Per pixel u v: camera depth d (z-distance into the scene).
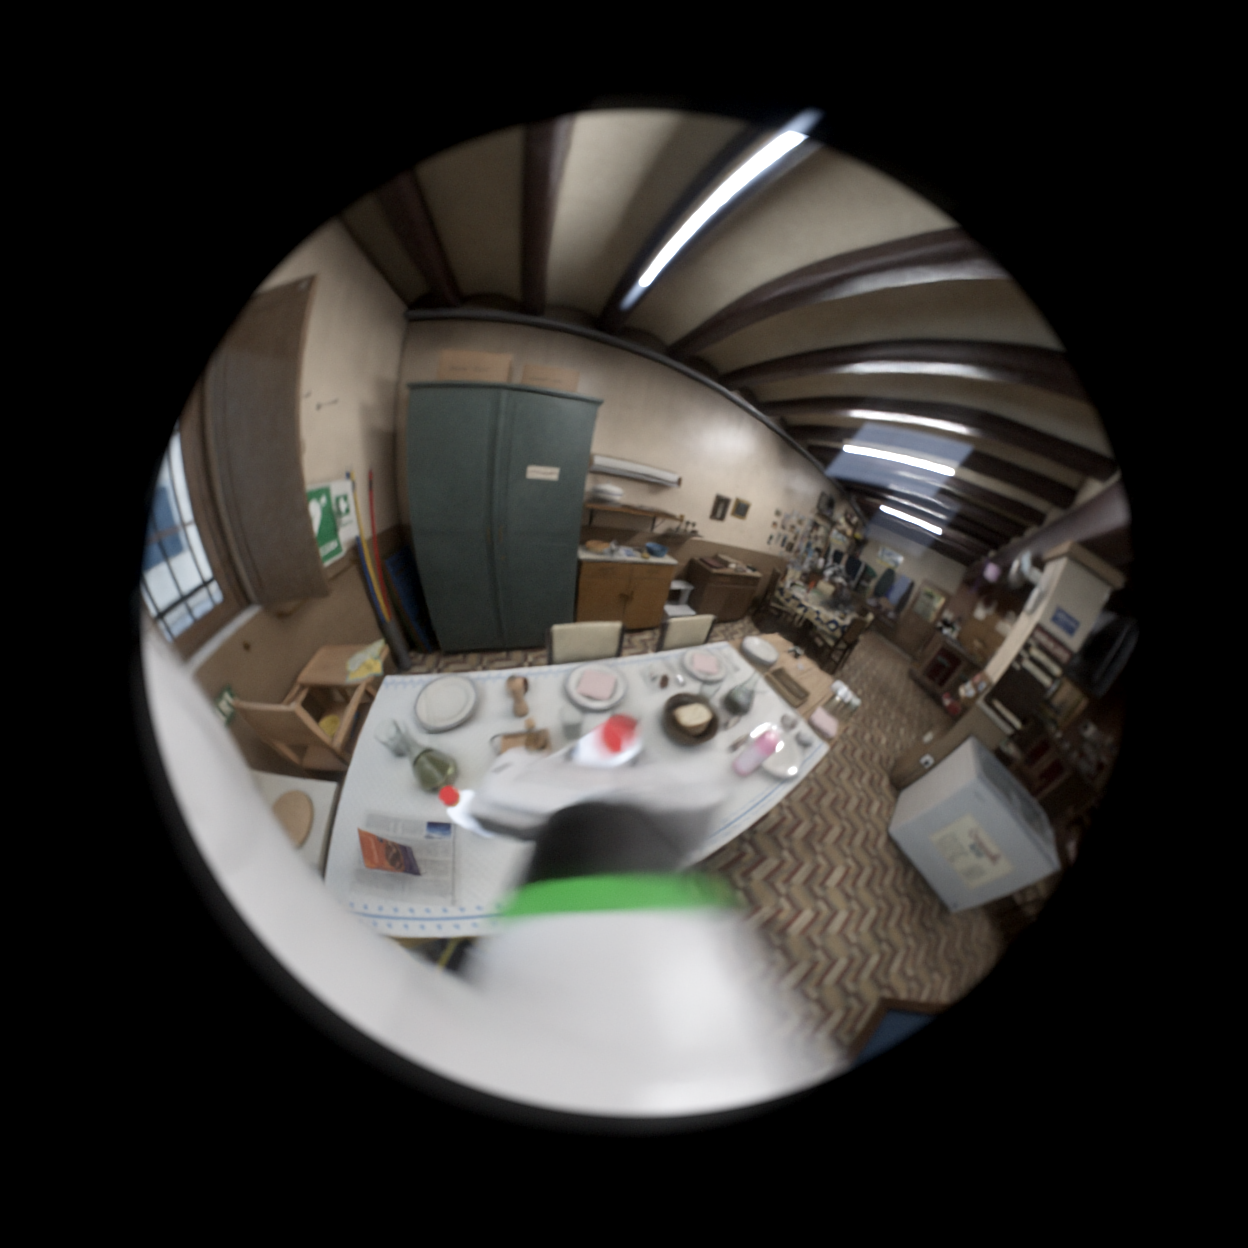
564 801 0.126
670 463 2.030
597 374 1.340
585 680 0.845
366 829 0.210
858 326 0.454
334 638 0.653
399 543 1.332
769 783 0.597
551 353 1.115
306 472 0.346
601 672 0.911
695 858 0.396
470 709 0.604
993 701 0.509
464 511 1.154
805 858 0.772
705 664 1.074
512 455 1.110
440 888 0.201
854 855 0.712
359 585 0.878
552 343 1.066
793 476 2.701
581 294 0.783
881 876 0.528
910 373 0.511
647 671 0.986
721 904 0.608
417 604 1.455
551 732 0.646
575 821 0.084
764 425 2.106
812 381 1.200
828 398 1.243
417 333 0.580
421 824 0.296
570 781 0.152
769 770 0.621
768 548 3.287
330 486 0.437
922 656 3.262
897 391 0.709
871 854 0.681
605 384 1.412
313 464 0.371
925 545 3.275
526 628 1.792
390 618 1.135
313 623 0.510
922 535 3.004
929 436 0.846
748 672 1.108
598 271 0.576
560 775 0.157
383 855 0.150
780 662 1.246
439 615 1.400
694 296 0.728
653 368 1.438
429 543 1.140
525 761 0.163
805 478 2.810
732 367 1.435
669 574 2.265
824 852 0.780
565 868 0.056
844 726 0.844
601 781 0.159
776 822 0.996
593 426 1.203
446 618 1.438
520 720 0.650
